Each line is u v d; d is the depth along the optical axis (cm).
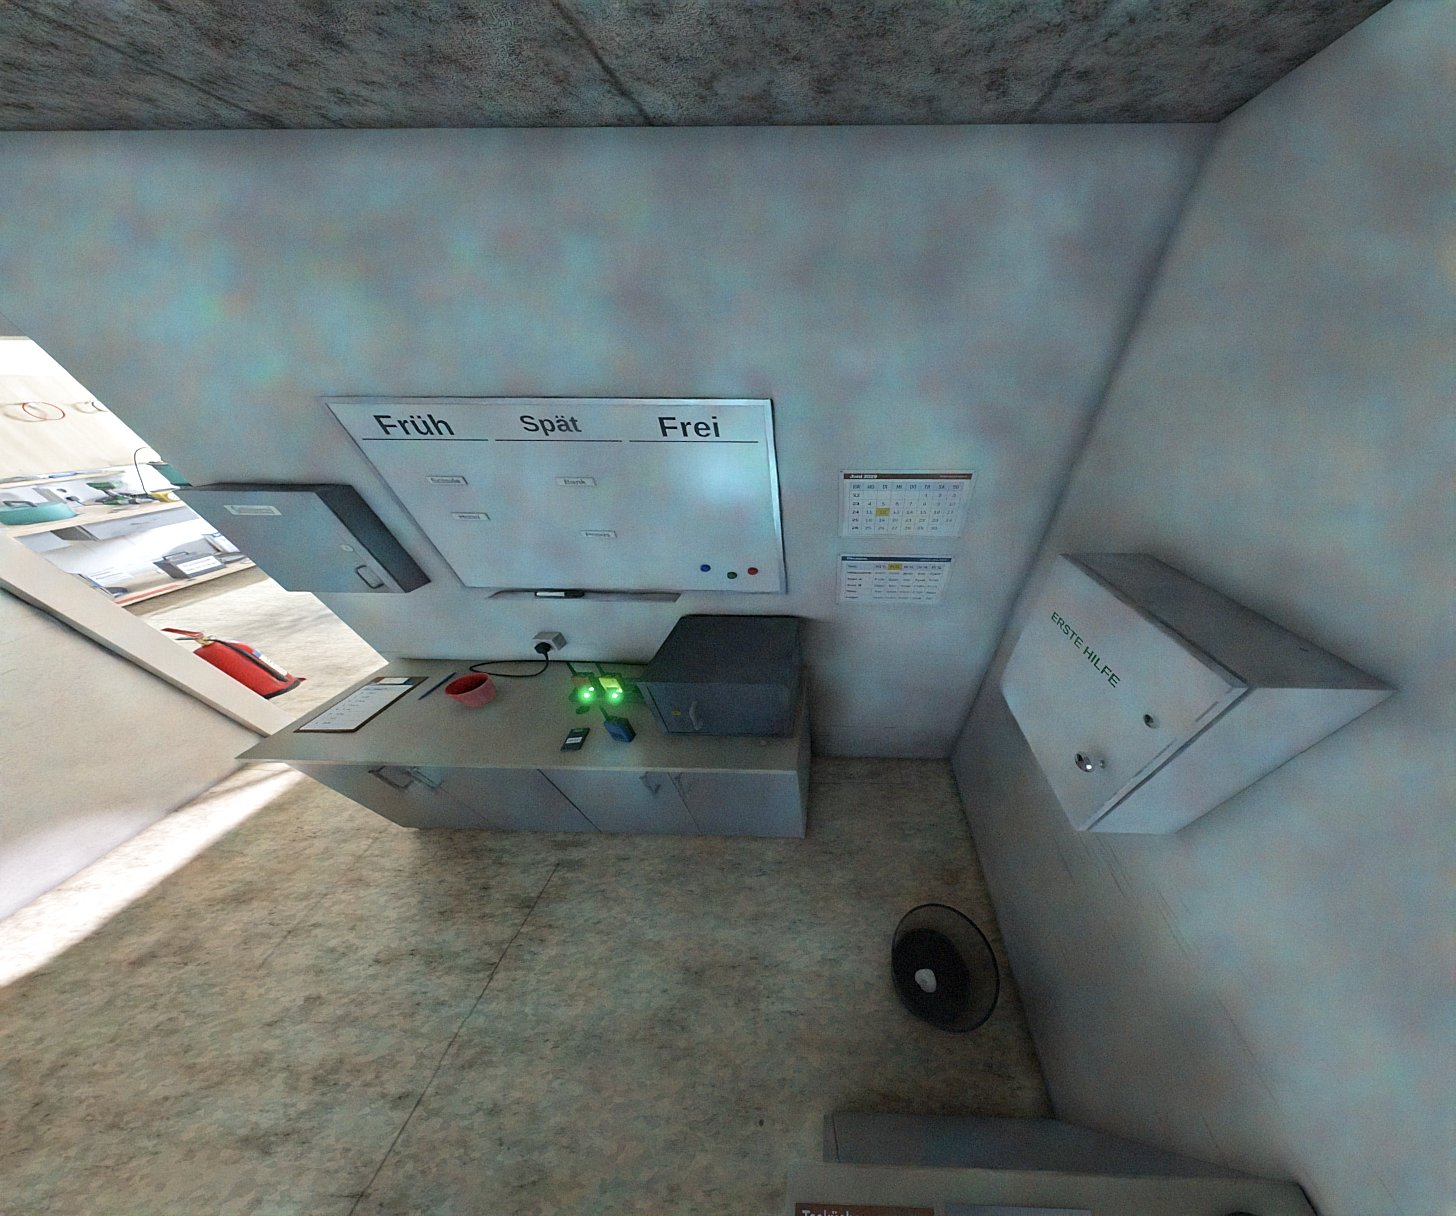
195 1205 81.6
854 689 147.7
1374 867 39.0
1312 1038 43.6
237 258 69.9
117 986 111.2
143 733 149.3
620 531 103.4
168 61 47.4
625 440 87.9
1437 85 36.0
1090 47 44.9
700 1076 97.1
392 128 59.6
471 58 46.8
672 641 110.2
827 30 42.9
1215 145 57.5
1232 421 54.1
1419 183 37.0
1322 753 43.3
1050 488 94.4
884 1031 104.0
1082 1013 82.7
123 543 312.6
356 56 46.6
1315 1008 43.4
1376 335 39.7
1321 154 44.7
